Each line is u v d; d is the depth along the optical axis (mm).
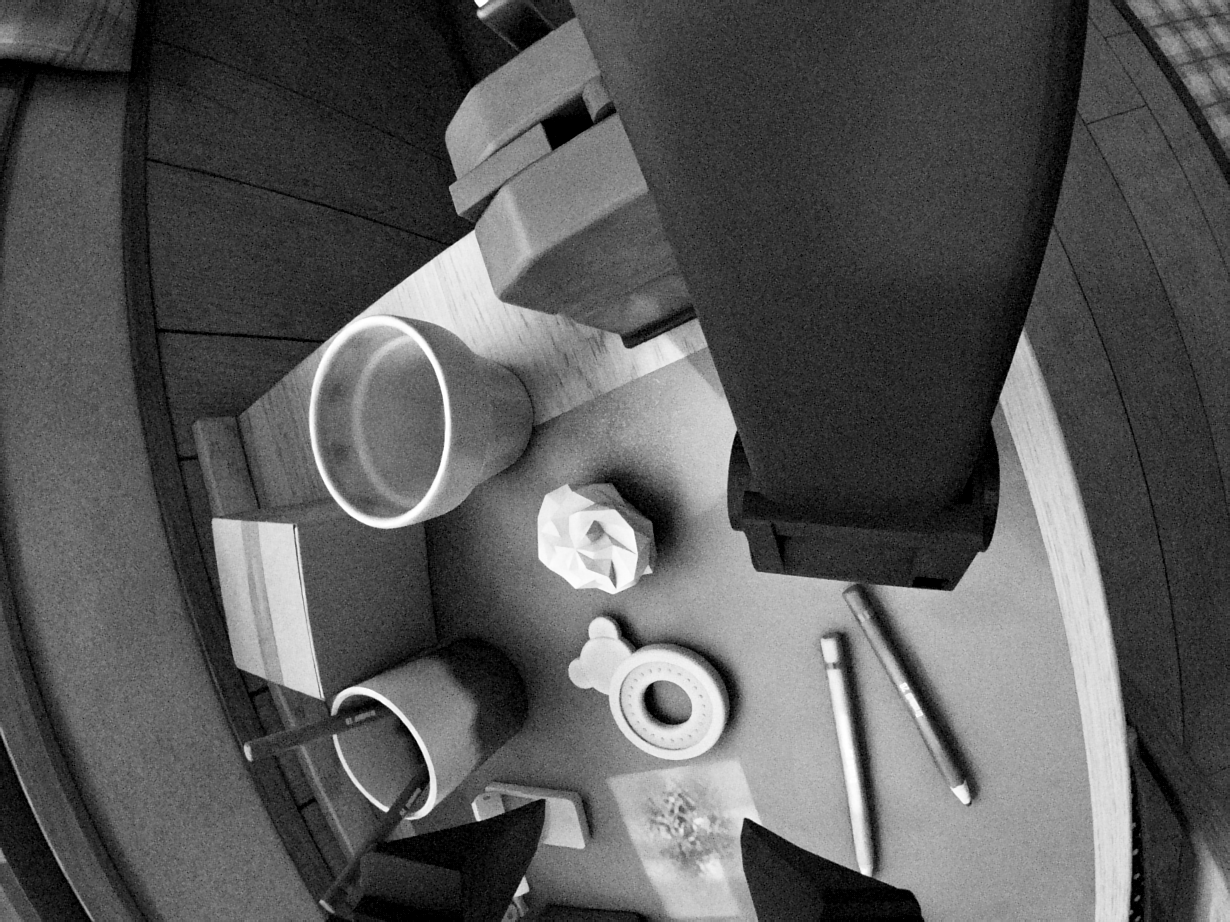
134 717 321
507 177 178
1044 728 246
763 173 59
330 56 751
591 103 160
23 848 209
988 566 254
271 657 315
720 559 308
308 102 683
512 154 177
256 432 459
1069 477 235
